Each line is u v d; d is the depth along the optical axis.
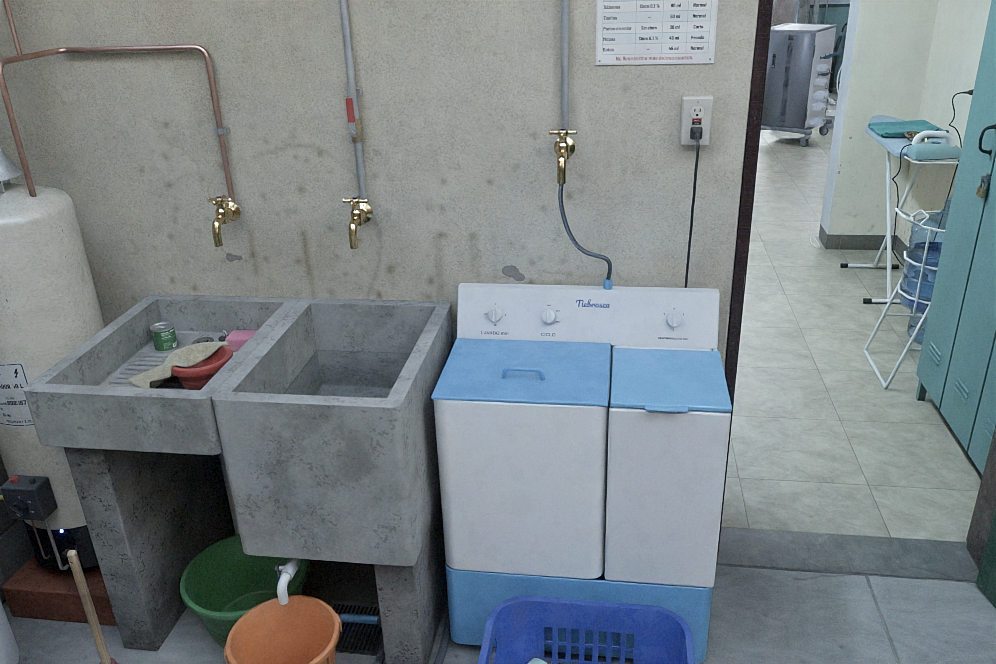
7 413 2.272
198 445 2.002
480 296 2.331
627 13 2.025
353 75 2.166
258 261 2.466
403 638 2.259
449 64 2.143
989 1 3.994
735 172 2.154
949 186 4.417
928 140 4.254
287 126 2.276
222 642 2.398
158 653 2.424
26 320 2.173
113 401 1.983
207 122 2.305
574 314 2.296
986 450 2.855
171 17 2.195
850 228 5.258
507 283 2.380
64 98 2.336
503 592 2.269
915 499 2.957
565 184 2.232
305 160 2.310
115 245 2.513
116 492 2.201
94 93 2.317
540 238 2.307
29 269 2.136
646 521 2.100
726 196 2.183
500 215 2.296
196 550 2.635
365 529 2.038
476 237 2.334
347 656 2.390
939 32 4.625
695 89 2.081
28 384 2.039
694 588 2.168
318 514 2.039
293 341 2.335
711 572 2.138
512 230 2.309
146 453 2.337
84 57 2.277
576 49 2.082
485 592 2.278
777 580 2.611
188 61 2.239
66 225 2.208
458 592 2.292
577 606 2.188
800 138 7.917
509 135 2.198
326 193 2.343
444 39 2.119
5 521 2.630
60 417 2.028
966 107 4.227
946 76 4.506
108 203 2.456
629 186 2.210
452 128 2.212
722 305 2.313
